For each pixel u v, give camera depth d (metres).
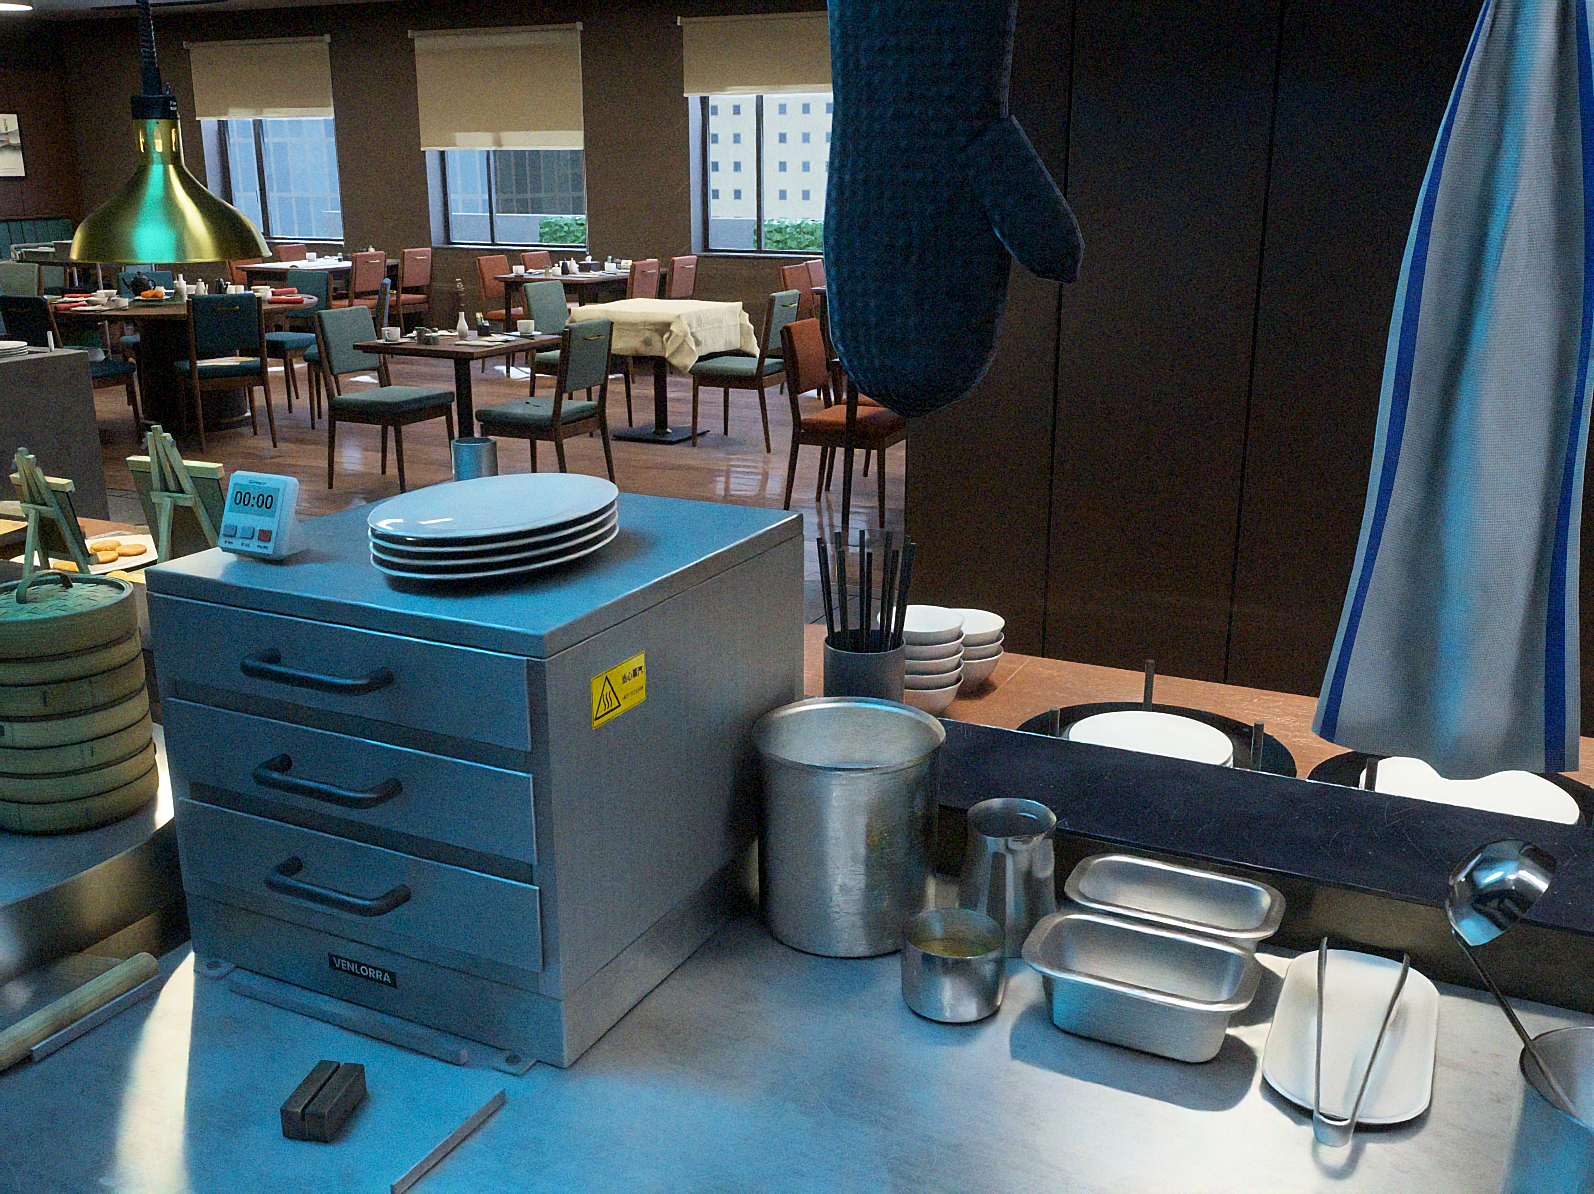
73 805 1.342
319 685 1.066
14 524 2.825
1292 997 1.195
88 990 1.180
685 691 1.209
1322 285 2.928
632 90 11.626
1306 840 1.333
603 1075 1.110
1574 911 1.207
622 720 1.126
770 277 11.502
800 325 6.642
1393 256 2.858
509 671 1.034
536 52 11.906
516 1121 1.057
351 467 7.893
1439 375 0.887
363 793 1.085
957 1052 1.138
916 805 1.252
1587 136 0.820
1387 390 0.892
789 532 1.347
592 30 11.650
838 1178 0.997
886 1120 1.057
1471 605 0.897
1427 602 0.931
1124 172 3.041
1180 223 3.017
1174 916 1.210
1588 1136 0.809
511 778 1.059
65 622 1.302
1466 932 0.843
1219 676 3.219
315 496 7.207
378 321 8.935
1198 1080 1.103
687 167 11.582
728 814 1.307
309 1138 1.036
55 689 1.311
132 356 9.567
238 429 9.023
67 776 1.336
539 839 1.068
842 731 1.380
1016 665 2.166
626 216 11.934
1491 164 0.847
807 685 2.085
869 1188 0.987
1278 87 2.874
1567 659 0.889
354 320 7.352
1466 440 0.877
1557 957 1.192
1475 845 1.323
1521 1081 0.858
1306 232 2.916
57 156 14.290
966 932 1.235
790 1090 1.092
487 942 1.111
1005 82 0.951
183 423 8.581
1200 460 3.120
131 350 9.563
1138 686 2.079
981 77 0.950
